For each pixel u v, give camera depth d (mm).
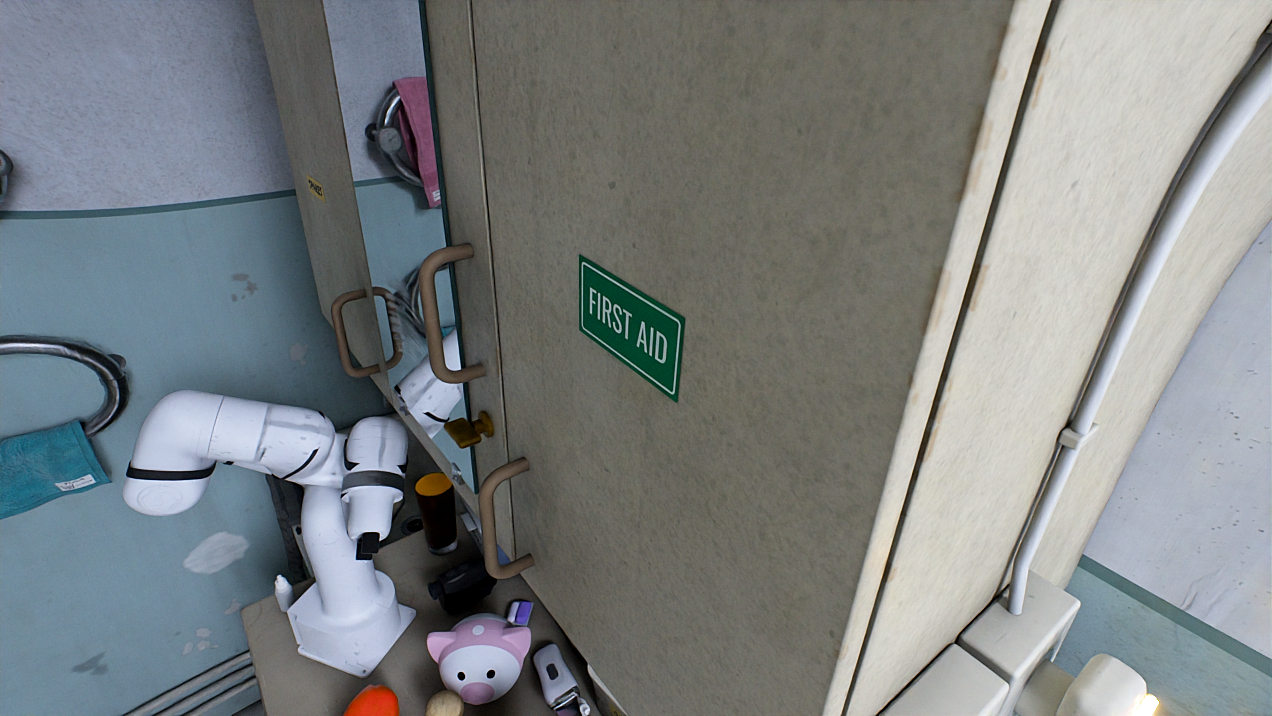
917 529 251
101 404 1335
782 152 216
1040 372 270
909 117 179
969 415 236
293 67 709
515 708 951
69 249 1216
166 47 1184
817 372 230
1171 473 491
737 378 265
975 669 351
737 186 236
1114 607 550
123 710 1640
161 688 1667
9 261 1189
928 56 171
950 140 172
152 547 1506
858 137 193
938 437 226
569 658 1026
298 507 1395
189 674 1693
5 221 1169
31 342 1174
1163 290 349
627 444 352
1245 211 374
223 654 1726
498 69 352
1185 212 275
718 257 254
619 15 263
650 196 278
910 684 343
